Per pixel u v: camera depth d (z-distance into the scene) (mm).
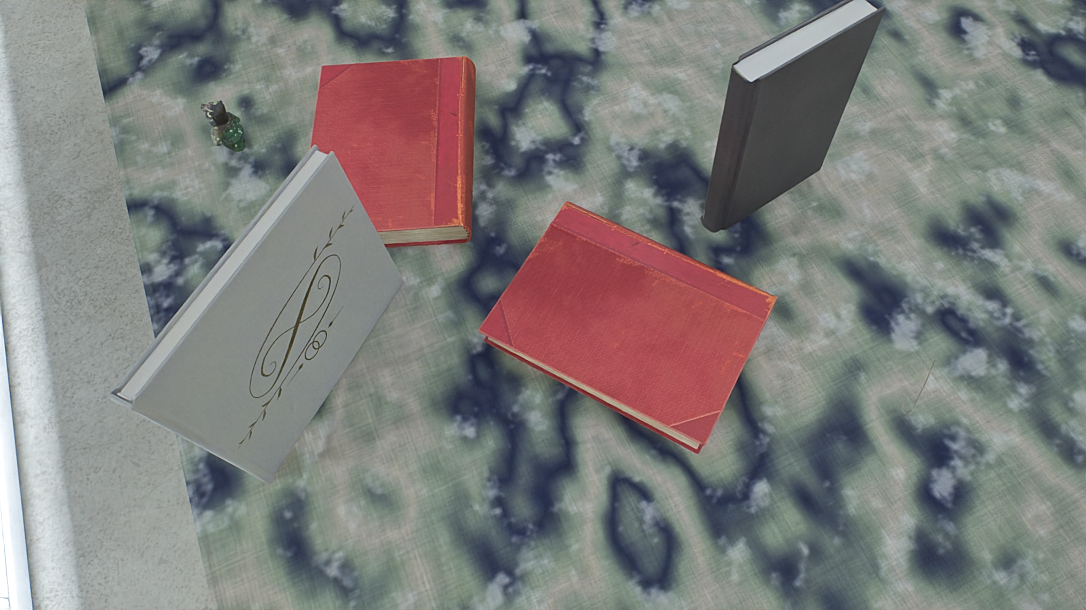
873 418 674
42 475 924
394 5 933
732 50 890
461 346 712
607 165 812
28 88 1228
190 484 653
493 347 711
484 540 628
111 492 913
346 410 683
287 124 844
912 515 633
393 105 809
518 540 627
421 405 685
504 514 638
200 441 540
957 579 608
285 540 630
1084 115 837
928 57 881
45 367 993
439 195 752
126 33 916
